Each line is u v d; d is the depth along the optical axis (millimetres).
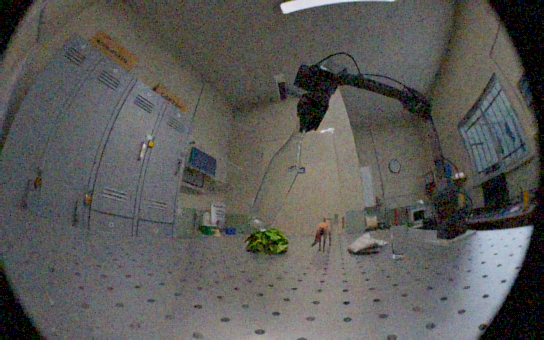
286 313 157
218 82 2151
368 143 2827
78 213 380
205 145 2003
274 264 429
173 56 1509
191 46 1519
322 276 298
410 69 1389
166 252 416
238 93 2387
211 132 2140
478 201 649
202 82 2018
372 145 2775
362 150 2847
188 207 1613
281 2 1038
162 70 1381
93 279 108
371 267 288
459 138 1070
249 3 1060
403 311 84
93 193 493
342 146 1728
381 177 2513
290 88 407
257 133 2329
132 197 710
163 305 135
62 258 92
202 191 1854
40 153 223
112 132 623
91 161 502
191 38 1410
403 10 686
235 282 275
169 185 973
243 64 1852
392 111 2353
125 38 876
